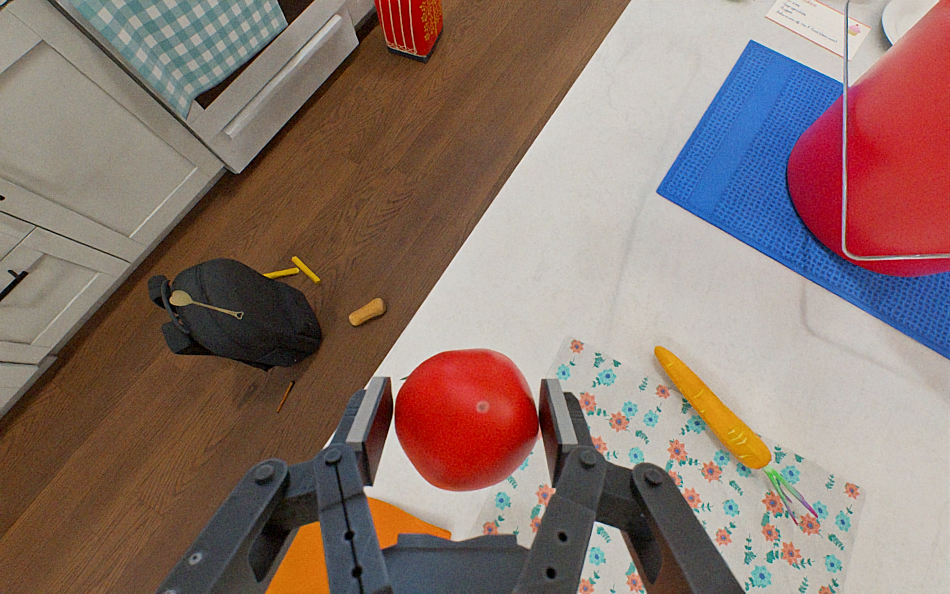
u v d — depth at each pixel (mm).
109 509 1160
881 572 344
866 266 410
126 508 1162
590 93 486
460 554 92
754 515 355
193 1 946
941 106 286
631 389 385
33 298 1080
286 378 1273
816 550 347
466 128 1554
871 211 360
